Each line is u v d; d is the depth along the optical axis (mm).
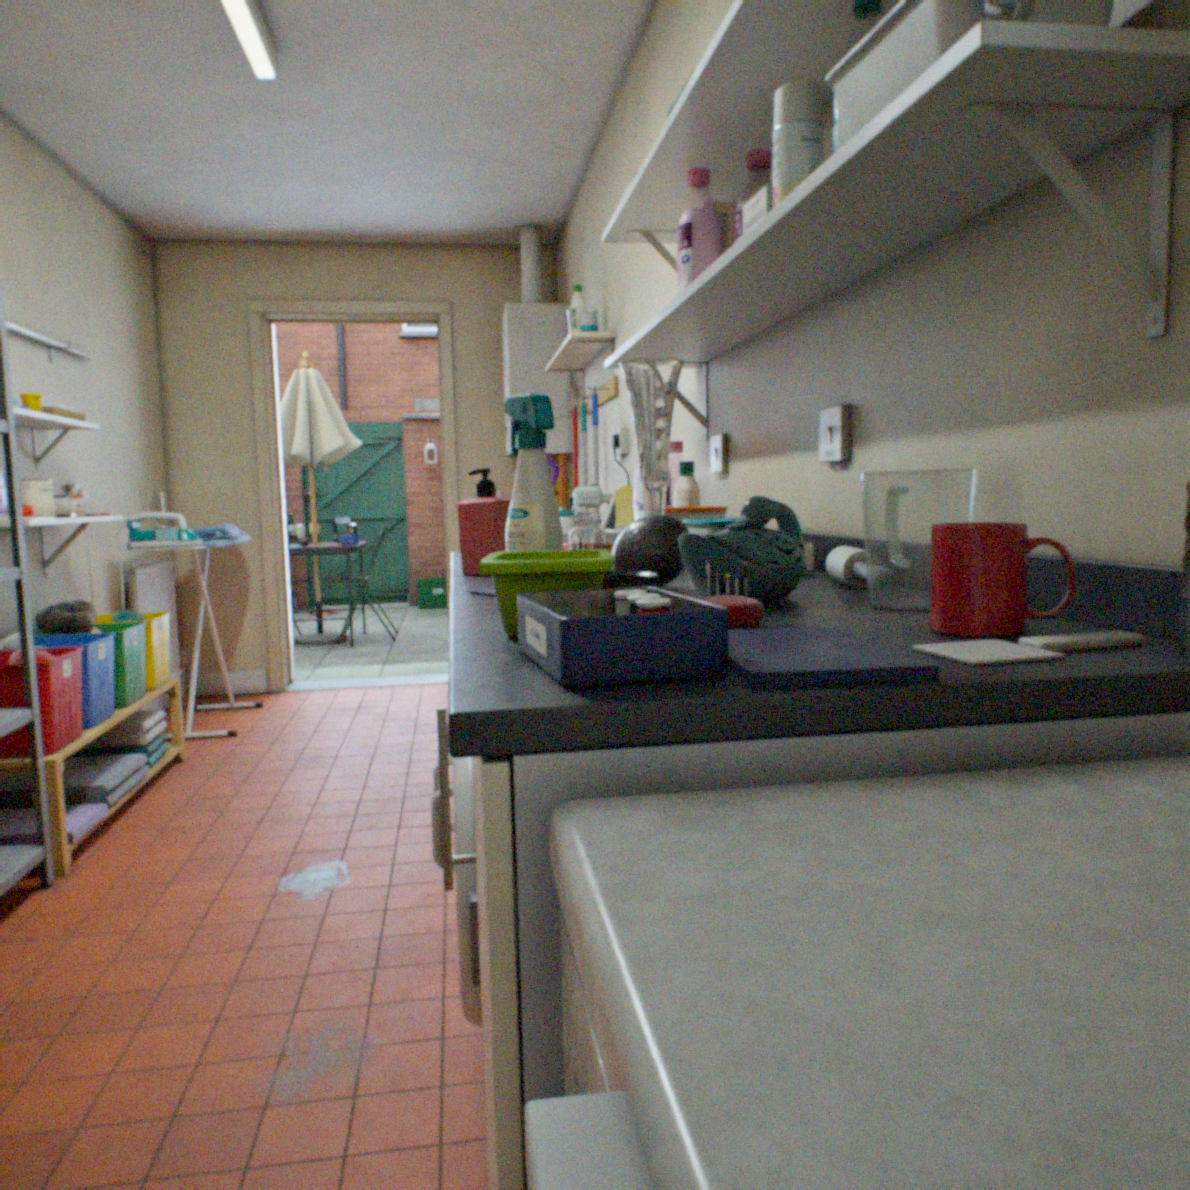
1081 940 374
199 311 4873
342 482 8865
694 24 2216
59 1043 1807
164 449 4899
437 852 1669
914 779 585
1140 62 691
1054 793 552
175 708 3744
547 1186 269
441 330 5049
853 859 461
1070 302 922
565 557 989
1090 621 887
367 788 3364
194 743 4057
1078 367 914
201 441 4936
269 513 5008
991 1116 271
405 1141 1507
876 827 504
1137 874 435
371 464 8889
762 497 1126
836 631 801
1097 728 646
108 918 2351
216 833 2940
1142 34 675
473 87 3117
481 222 4645
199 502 4964
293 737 4120
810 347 1585
